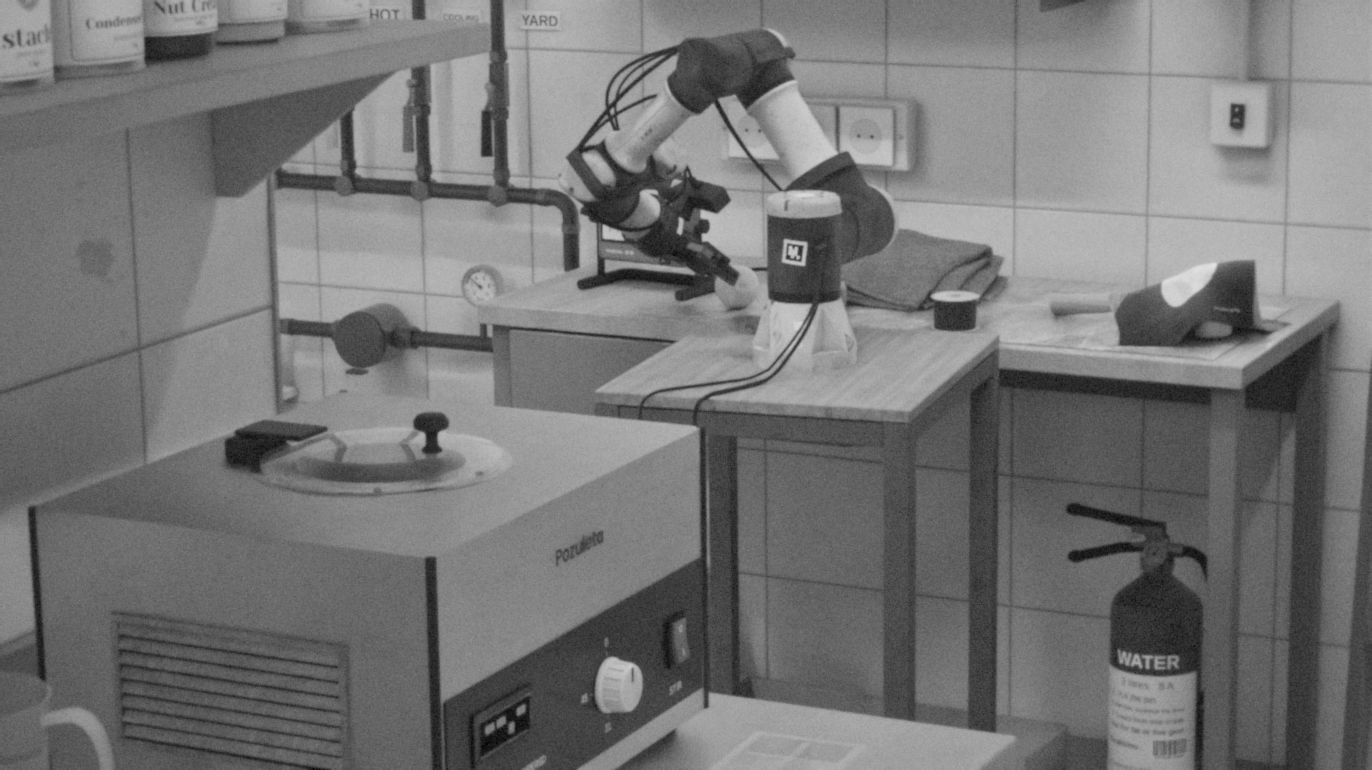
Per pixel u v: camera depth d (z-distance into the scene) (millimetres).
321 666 2122
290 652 2129
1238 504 3866
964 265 4229
